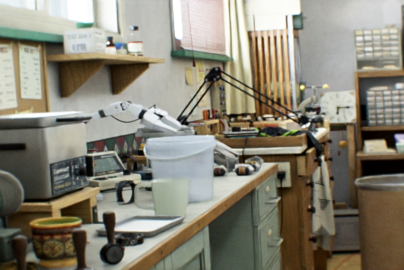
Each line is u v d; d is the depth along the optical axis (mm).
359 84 5762
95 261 1430
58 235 1375
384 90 5512
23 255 1264
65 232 1380
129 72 3073
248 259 2668
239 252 2673
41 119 1639
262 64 5264
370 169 5819
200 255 1913
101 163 2565
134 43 3095
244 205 2656
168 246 1603
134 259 1433
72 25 2748
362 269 4038
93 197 1862
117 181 2509
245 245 2667
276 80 5627
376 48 5495
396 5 5707
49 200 1672
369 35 5672
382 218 3876
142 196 2303
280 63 5235
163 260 1592
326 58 5854
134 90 3363
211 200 2150
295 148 3401
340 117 5387
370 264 3955
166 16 3891
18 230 1438
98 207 2120
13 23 2281
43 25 2480
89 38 2466
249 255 2666
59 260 1385
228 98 5119
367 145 5289
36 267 1349
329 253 4642
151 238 1632
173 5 3980
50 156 1659
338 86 5850
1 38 2210
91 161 1800
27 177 1653
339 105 5381
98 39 2499
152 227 1742
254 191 2650
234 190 2337
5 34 2159
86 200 1845
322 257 4642
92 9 3174
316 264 4653
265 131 3888
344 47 5817
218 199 2162
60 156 1708
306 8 5857
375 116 5712
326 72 5862
